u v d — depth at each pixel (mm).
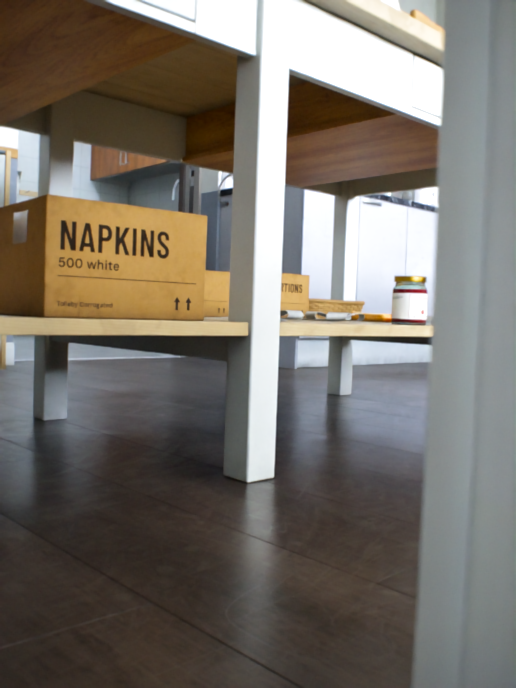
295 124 1489
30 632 535
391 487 1040
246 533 801
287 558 723
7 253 934
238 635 545
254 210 1019
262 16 1005
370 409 1906
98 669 484
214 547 749
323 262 3269
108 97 1618
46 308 841
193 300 979
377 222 3530
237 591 632
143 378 2534
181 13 917
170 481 1031
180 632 546
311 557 728
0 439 1299
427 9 4745
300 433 1486
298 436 1449
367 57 1187
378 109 1327
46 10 874
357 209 2214
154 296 937
